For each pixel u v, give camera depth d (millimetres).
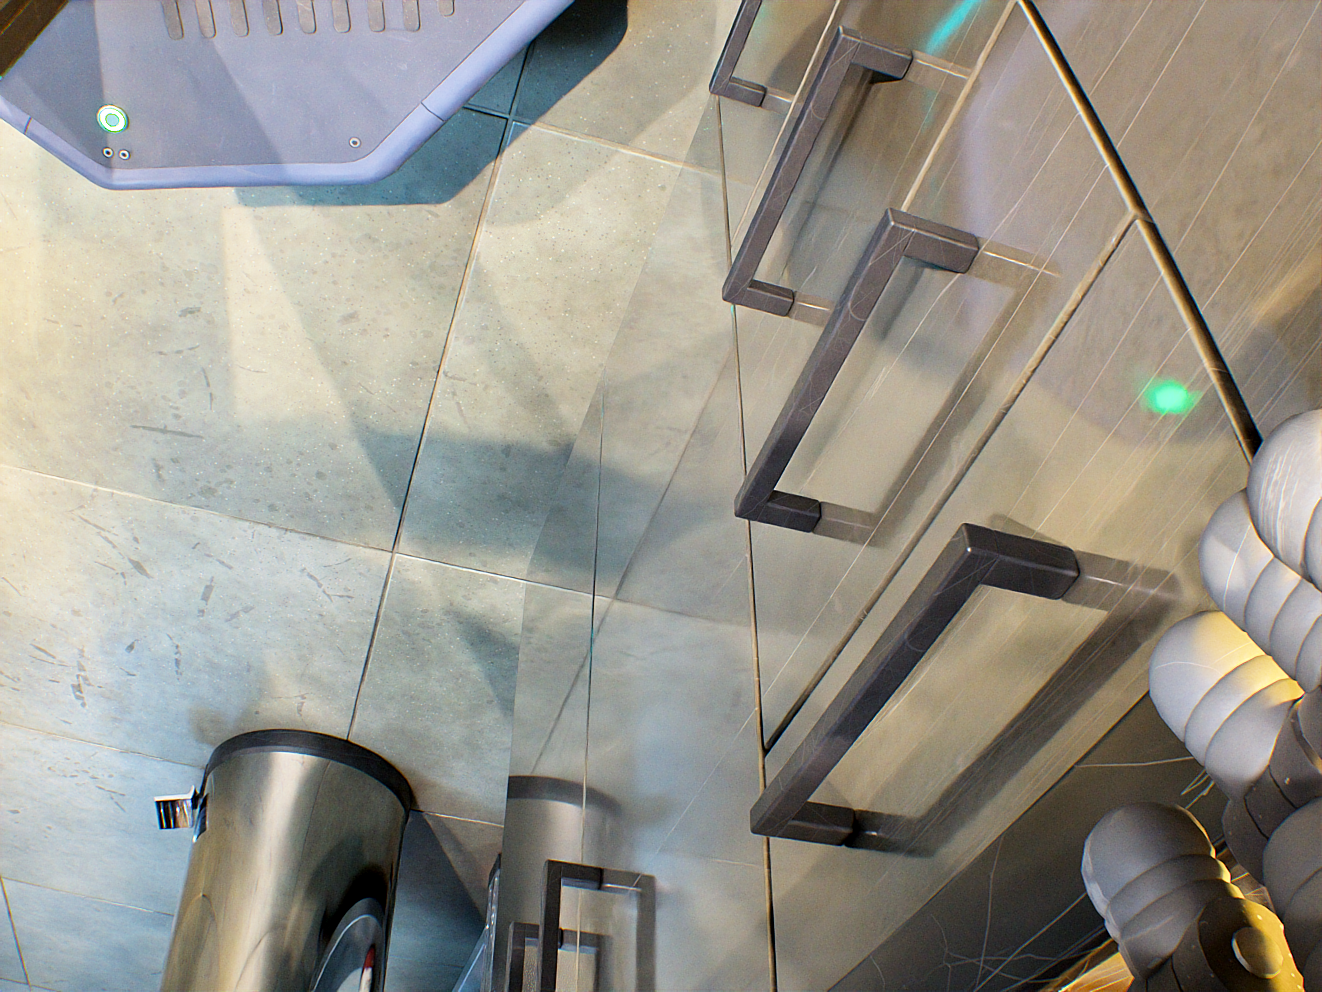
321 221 1137
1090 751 231
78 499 1406
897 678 341
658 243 999
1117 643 288
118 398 1293
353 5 731
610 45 1014
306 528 1438
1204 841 125
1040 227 372
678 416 793
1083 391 329
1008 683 334
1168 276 301
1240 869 189
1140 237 315
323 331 1230
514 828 1046
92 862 2078
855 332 437
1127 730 221
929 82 489
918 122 493
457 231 1147
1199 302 284
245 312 1213
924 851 356
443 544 1456
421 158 1091
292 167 814
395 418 1314
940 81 478
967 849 332
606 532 939
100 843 2023
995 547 306
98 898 2187
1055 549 313
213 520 1430
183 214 1129
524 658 1200
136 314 1212
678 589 698
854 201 550
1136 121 328
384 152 807
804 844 443
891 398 461
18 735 1783
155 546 1464
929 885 348
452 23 741
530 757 1046
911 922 282
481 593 1519
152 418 1314
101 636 1596
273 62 757
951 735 358
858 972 301
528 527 1434
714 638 611
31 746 1804
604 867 718
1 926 2320
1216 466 266
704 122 927
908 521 422
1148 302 306
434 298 1202
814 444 533
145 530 1444
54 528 1443
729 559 616
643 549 806
